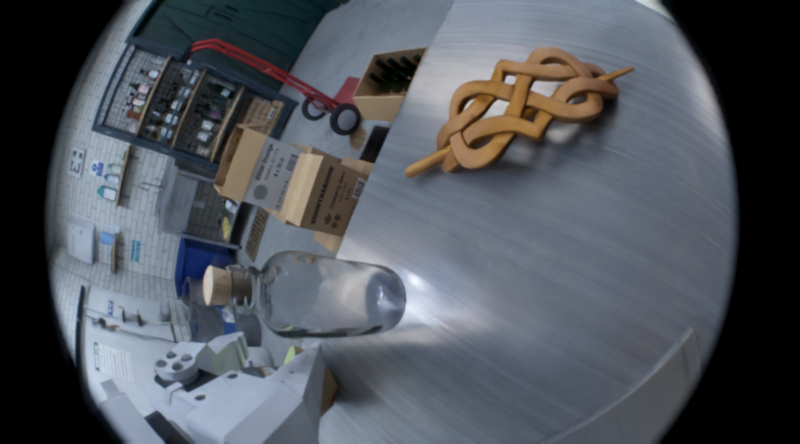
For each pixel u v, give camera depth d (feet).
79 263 4.108
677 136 0.238
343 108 5.129
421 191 0.544
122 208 5.790
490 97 0.404
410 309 0.506
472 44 0.533
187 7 5.018
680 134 0.232
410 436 0.437
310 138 6.704
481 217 0.457
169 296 6.972
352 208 3.530
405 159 0.586
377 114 4.094
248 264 7.618
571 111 0.313
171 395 0.204
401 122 0.616
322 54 7.674
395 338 0.512
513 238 0.415
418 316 0.492
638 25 0.260
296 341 5.504
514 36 0.467
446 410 0.412
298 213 3.125
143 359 3.923
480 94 0.418
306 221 3.111
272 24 7.640
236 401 0.222
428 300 0.487
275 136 7.594
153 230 6.899
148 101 4.621
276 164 3.593
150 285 6.697
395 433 0.458
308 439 0.253
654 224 0.268
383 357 0.519
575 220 0.357
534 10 0.438
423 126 0.574
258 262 7.194
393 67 3.972
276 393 0.251
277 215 4.025
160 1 3.872
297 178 3.305
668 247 0.245
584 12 0.355
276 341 6.006
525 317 0.376
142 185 6.197
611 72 0.307
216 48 3.988
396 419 0.466
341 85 6.410
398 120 0.624
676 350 0.175
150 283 6.782
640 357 0.237
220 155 6.679
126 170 5.580
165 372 0.229
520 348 0.368
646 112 0.283
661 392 0.165
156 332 5.106
